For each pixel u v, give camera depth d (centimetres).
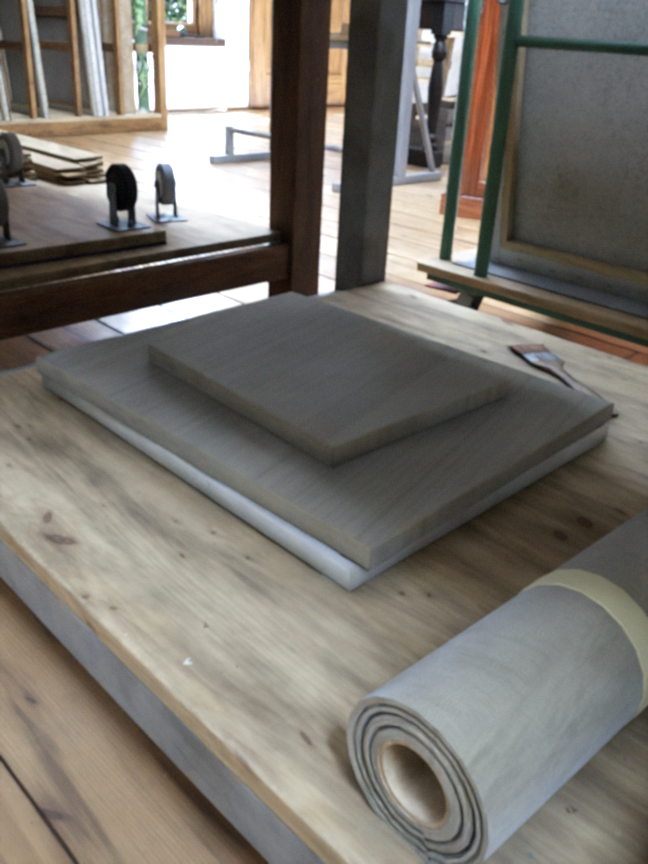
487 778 37.2
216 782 50.4
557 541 69.1
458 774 37.8
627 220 127.9
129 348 92.8
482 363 94.0
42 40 414.1
